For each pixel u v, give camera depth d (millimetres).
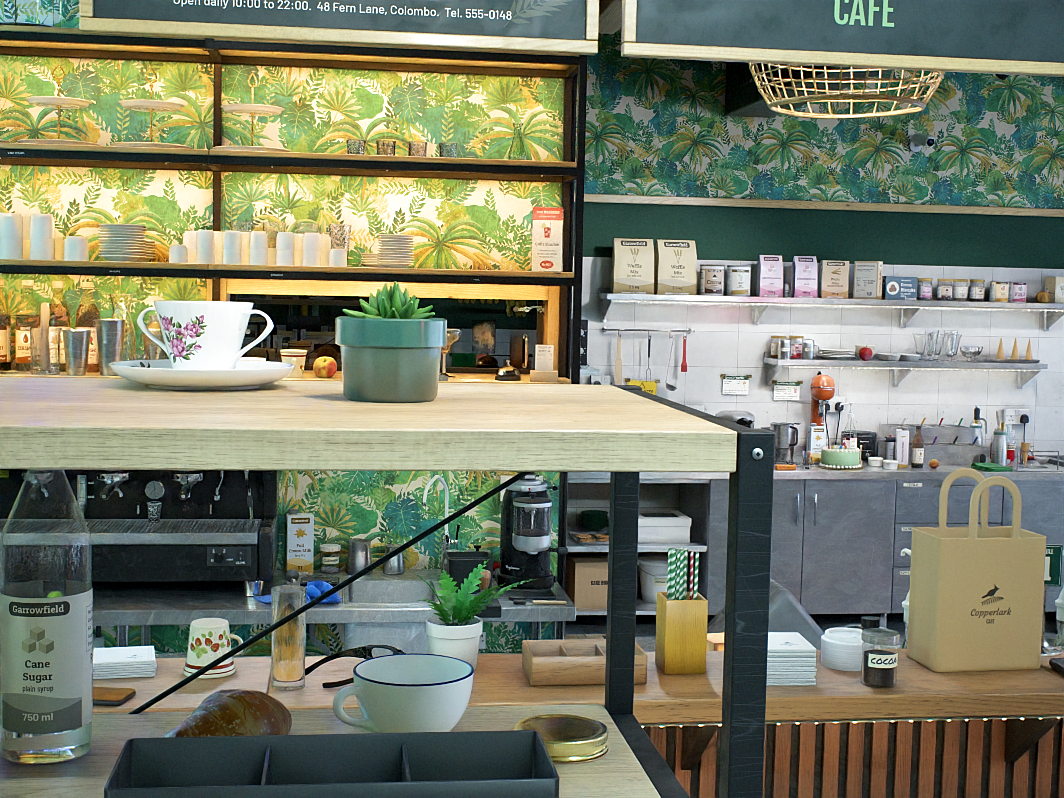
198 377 1192
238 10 2161
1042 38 2338
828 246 8152
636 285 7805
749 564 972
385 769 1169
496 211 4884
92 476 4545
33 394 1142
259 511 4625
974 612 2558
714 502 7459
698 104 7989
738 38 2269
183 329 1228
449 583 2558
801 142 8085
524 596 4502
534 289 4911
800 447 8195
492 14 2214
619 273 7789
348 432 929
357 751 1164
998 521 7683
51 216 4413
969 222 8256
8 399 1089
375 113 4804
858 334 8215
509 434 943
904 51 2308
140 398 1126
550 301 4921
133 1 2140
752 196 8070
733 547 976
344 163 4479
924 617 2593
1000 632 2571
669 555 2531
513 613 4364
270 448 923
